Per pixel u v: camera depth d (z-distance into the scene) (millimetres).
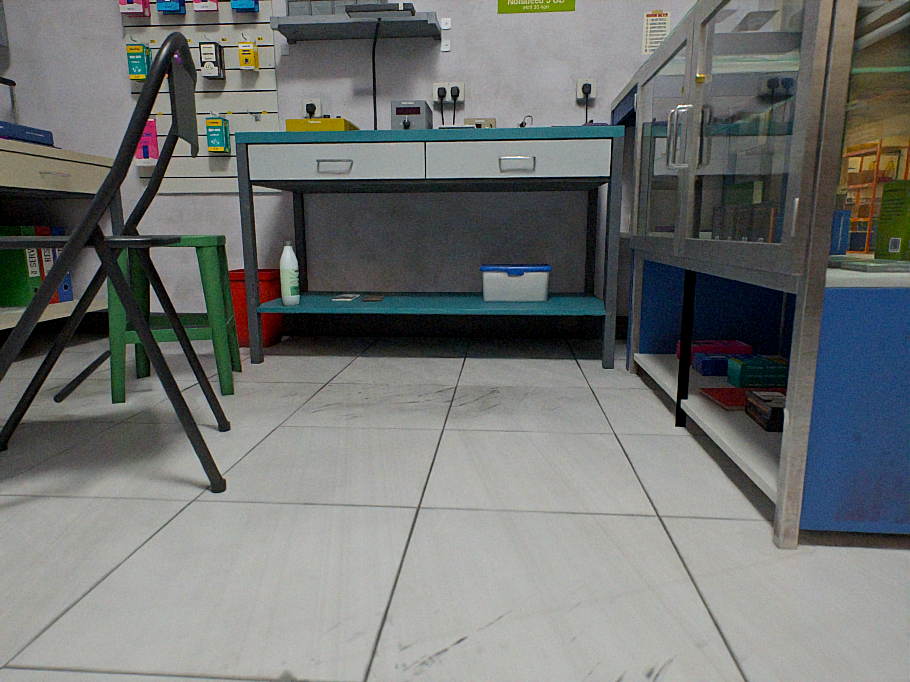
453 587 792
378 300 2223
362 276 2574
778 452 1078
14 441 1349
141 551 886
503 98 2394
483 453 1260
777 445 1112
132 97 2499
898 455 850
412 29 2279
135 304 988
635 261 1872
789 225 823
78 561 862
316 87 2446
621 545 895
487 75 2383
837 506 871
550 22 2329
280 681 634
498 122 2412
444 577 815
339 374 1945
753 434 1171
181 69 1008
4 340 2568
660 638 694
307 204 2537
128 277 2630
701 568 835
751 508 1012
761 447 1103
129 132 925
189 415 1044
